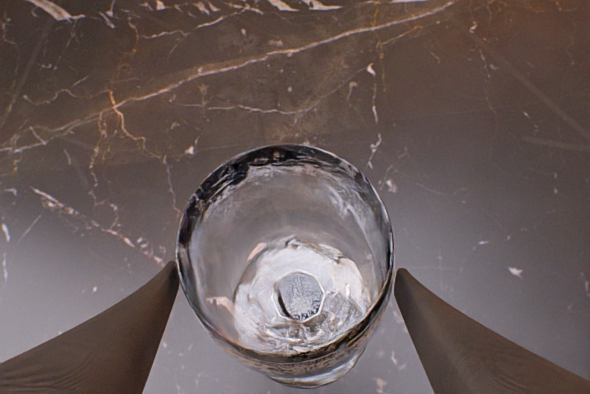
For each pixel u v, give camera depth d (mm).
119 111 389
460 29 395
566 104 368
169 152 375
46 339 336
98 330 120
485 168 356
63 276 349
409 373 315
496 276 331
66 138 384
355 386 315
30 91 400
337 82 386
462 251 338
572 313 321
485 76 380
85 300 343
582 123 363
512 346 121
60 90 398
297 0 413
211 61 399
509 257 335
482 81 379
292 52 397
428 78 382
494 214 345
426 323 139
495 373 110
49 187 372
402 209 350
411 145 365
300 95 384
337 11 407
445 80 381
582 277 328
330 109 379
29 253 356
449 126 368
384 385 314
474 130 366
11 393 95
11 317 342
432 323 136
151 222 358
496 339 124
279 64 394
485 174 355
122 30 414
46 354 108
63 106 393
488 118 369
